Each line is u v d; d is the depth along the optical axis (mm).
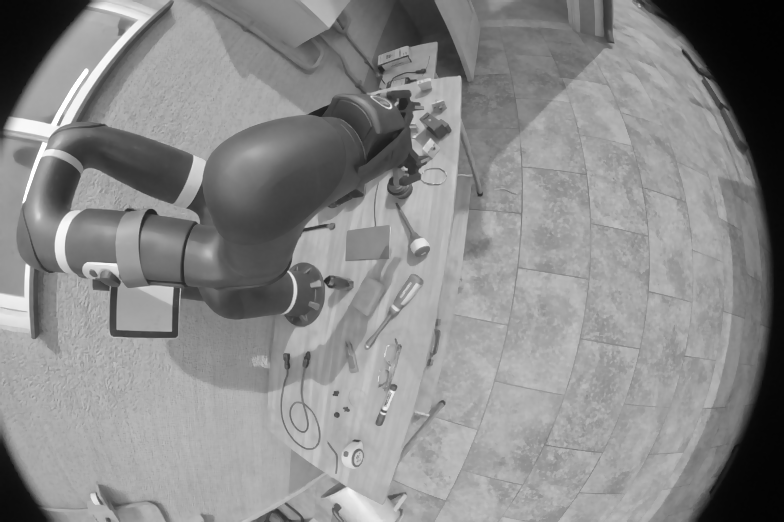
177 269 207
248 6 351
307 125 147
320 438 672
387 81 1005
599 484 604
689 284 486
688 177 422
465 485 1037
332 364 673
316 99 809
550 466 817
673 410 436
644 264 691
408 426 537
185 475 516
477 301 1174
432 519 1078
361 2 780
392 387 554
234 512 676
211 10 281
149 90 297
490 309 1135
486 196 1189
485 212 1188
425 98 602
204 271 226
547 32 857
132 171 229
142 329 324
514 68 1072
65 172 110
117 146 182
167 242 197
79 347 274
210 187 124
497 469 970
